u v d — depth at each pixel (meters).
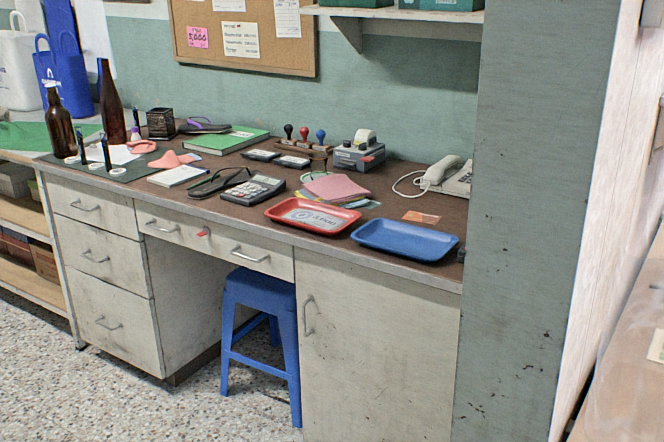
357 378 1.514
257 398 2.077
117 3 2.397
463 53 1.692
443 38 1.709
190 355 2.132
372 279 1.373
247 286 1.882
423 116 1.829
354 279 1.404
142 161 1.929
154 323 1.957
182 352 2.095
